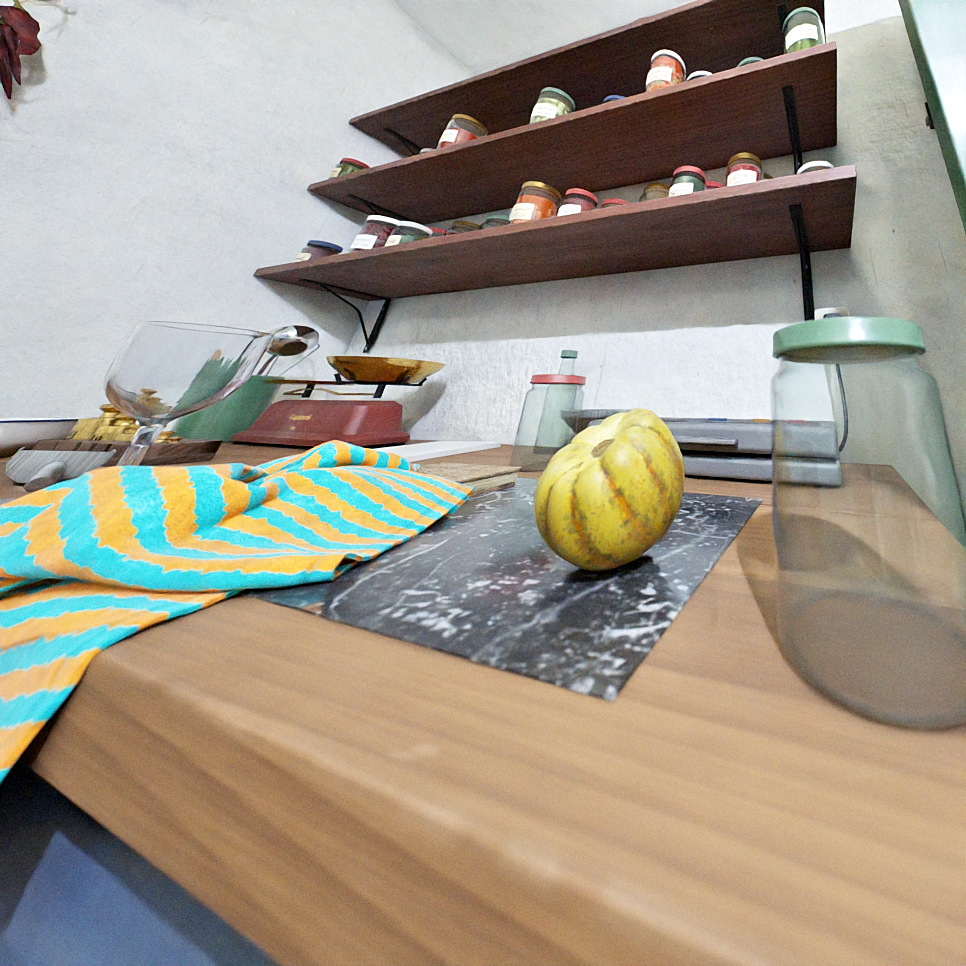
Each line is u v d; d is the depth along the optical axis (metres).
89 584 0.163
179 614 0.151
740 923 0.064
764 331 0.688
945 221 0.668
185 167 0.808
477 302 0.965
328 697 0.112
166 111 0.791
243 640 0.138
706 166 0.876
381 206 1.070
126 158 0.740
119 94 0.739
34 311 0.641
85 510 0.173
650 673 0.123
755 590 0.178
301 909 0.081
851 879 0.070
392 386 0.937
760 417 0.628
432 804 0.083
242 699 0.111
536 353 0.836
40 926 0.119
